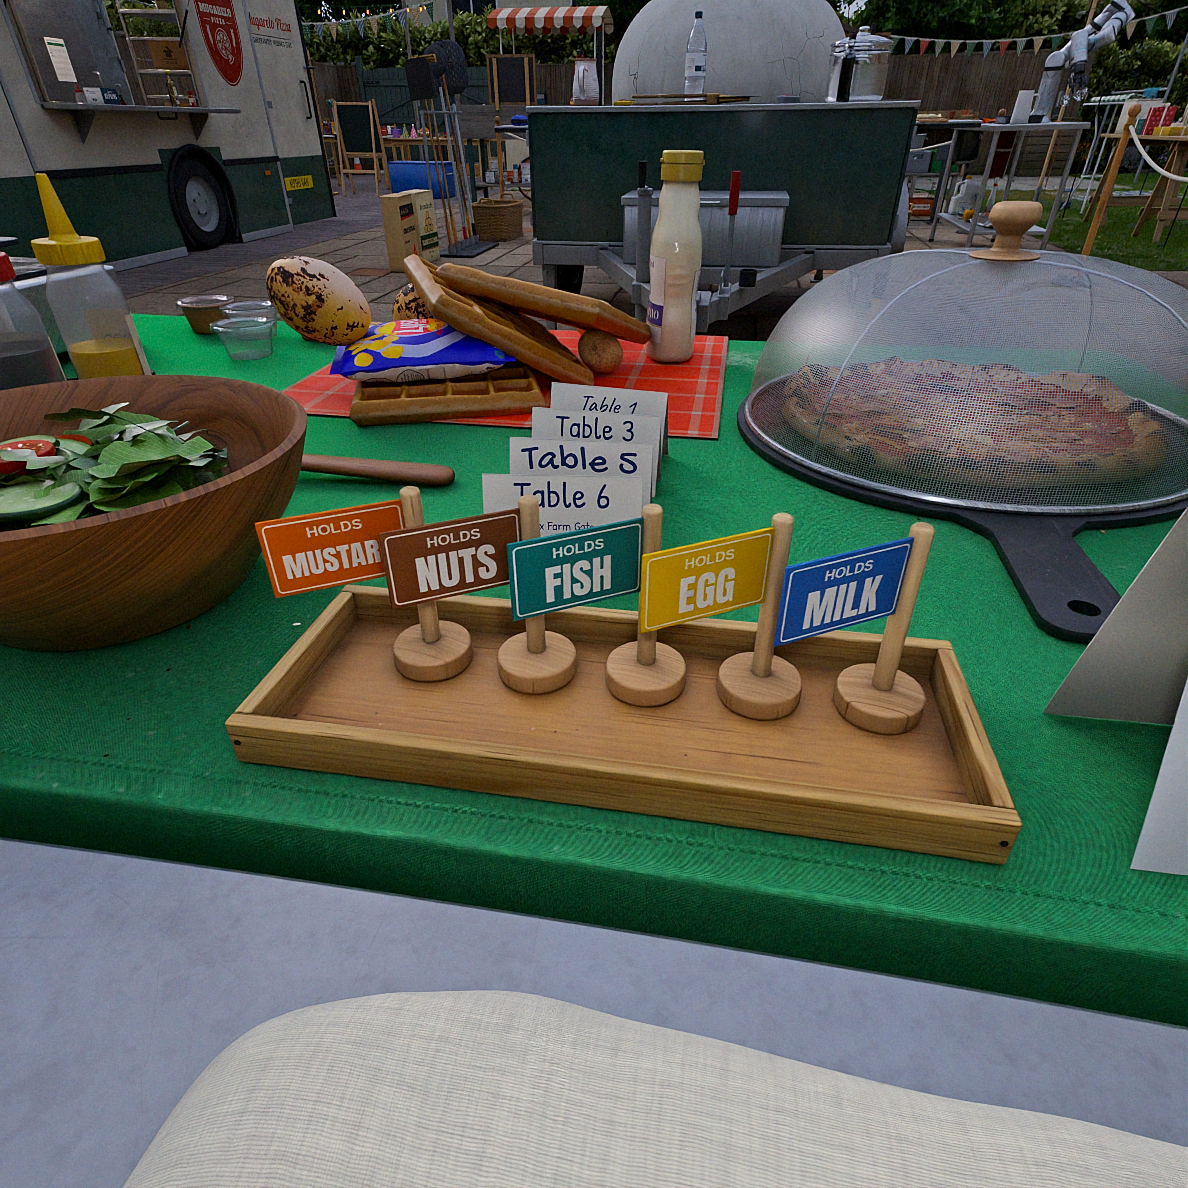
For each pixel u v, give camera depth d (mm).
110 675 352
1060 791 289
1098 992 248
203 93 6267
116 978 230
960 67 13251
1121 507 471
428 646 339
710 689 332
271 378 757
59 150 5030
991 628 381
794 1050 210
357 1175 119
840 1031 215
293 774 298
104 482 357
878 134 2981
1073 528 457
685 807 271
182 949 237
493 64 8323
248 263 5948
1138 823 277
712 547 275
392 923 243
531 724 313
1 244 897
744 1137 124
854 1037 213
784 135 3033
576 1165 123
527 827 274
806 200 3137
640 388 721
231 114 6616
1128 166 13255
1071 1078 205
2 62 4632
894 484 495
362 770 291
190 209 6298
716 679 338
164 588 340
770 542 285
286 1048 134
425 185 10723
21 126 4765
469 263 5990
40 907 250
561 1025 142
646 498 466
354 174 15227
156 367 788
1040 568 417
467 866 272
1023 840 270
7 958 236
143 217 5745
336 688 334
